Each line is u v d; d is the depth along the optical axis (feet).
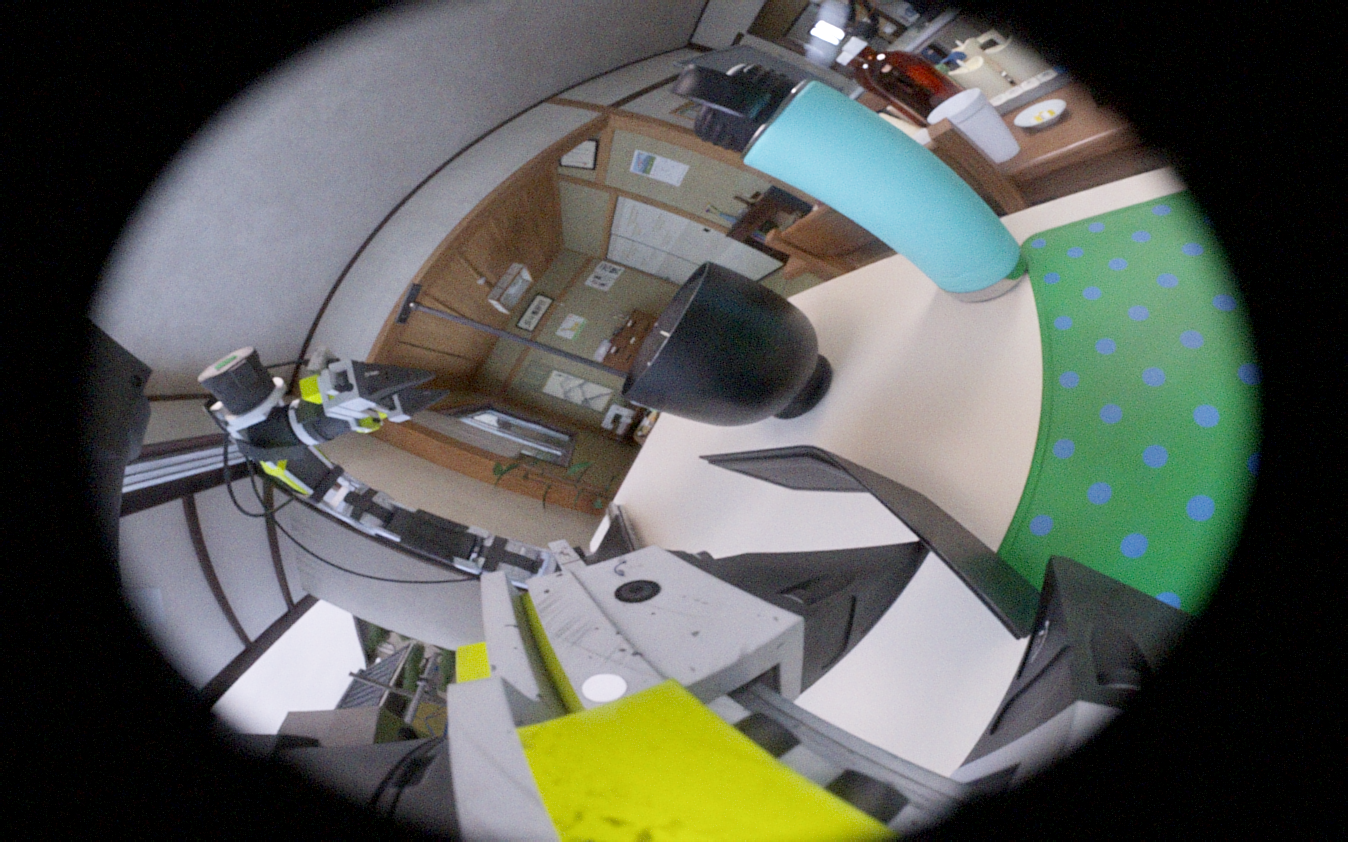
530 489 3.877
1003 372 0.358
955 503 0.364
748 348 0.632
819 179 0.326
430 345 6.951
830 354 0.901
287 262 1.614
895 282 0.709
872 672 0.266
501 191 3.165
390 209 2.629
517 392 12.177
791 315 0.677
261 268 1.295
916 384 0.555
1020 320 0.330
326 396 0.497
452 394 9.094
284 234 1.305
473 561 1.122
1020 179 0.374
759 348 0.637
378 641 5.947
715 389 0.684
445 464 3.554
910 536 0.409
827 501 0.645
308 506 1.857
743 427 1.200
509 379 11.984
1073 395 0.220
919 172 0.234
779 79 0.165
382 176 1.943
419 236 2.984
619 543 1.404
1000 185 0.383
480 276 7.256
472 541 1.141
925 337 0.564
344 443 2.598
